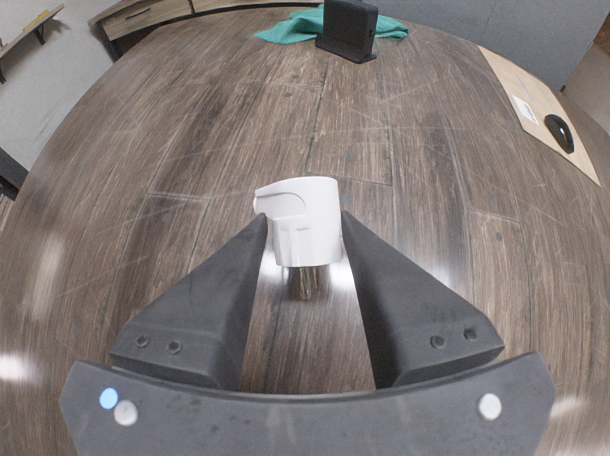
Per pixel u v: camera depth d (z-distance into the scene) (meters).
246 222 0.205
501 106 0.287
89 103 0.332
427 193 0.213
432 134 0.247
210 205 0.213
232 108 0.269
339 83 0.286
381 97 0.274
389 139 0.241
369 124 0.251
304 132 0.246
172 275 0.187
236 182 0.222
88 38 0.588
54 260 0.193
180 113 0.274
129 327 0.055
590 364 0.115
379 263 0.084
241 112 0.265
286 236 0.124
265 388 0.152
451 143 0.242
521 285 0.171
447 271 0.182
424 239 0.195
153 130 0.264
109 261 0.193
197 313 0.063
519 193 0.214
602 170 0.247
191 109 0.275
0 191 0.302
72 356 0.151
